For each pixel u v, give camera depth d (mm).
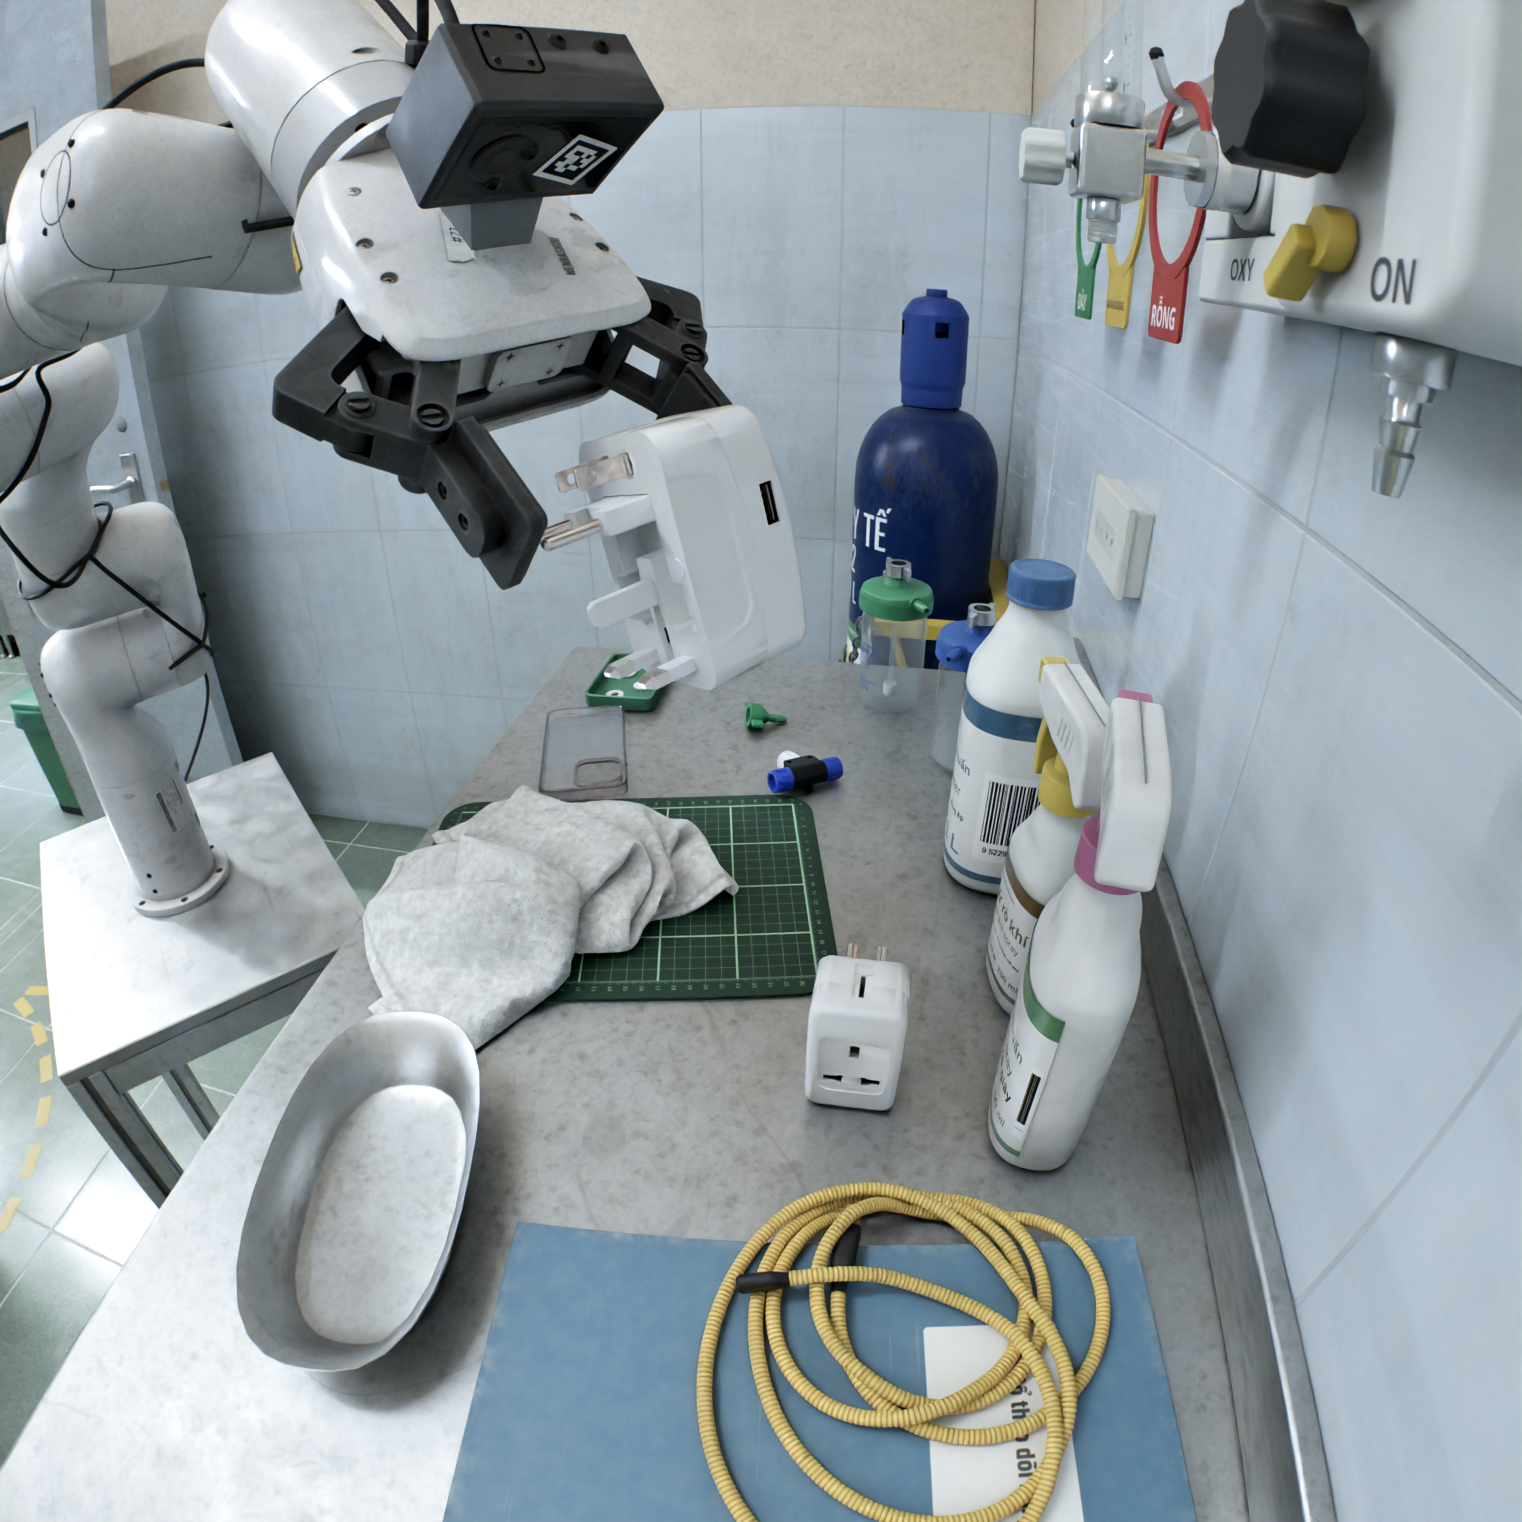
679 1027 503
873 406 1508
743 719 826
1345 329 317
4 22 969
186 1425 274
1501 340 94
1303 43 92
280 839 924
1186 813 526
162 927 785
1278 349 390
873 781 733
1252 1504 248
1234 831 444
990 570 1470
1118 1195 395
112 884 839
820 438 1554
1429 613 265
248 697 2082
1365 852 303
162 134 249
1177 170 305
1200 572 522
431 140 193
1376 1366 222
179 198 263
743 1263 352
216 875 847
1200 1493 261
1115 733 339
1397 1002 265
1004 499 1585
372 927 549
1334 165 106
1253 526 435
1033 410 1235
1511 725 215
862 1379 299
